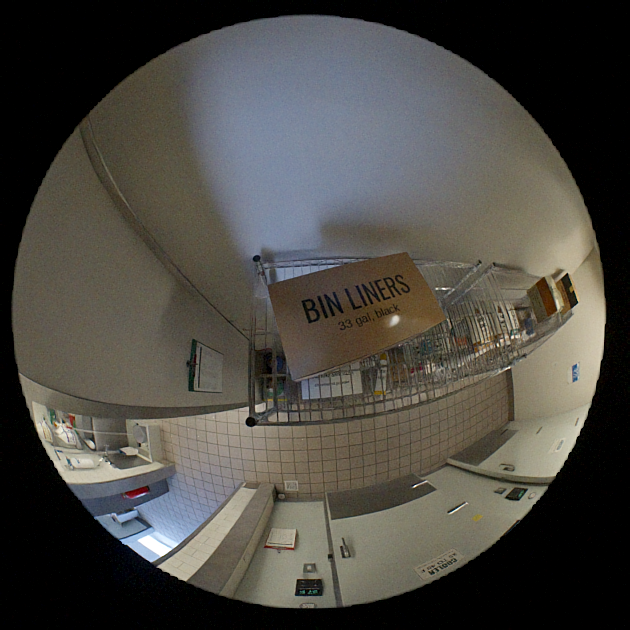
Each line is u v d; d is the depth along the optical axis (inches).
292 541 24.08
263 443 67.38
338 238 20.26
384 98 5.82
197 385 26.59
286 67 3.79
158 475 42.36
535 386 41.84
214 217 15.71
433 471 53.57
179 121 5.79
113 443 39.34
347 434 68.92
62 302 4.76
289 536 26.75
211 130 7.64
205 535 16.11
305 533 29.33
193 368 25.98
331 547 20.94
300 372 12.35
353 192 14.56
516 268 23.12
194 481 54.71
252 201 14.83
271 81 4.85
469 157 8.20
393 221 17.65
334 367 13.35
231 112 6.69
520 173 5.85
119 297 12.51
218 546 12.86
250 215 16.32
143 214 12.48
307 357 12.78
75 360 5.83
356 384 22.43
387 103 6.19
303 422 15.56
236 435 68.46
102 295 10.01
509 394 64.06
